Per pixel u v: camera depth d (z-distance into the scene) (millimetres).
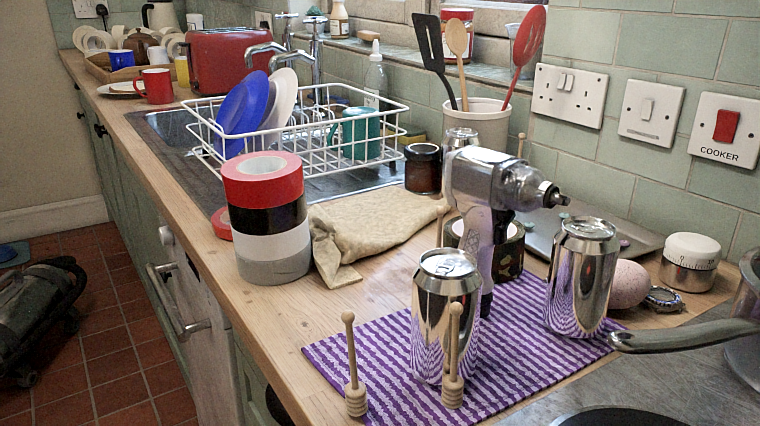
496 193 551
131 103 1652
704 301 681
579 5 874
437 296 486
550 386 544
